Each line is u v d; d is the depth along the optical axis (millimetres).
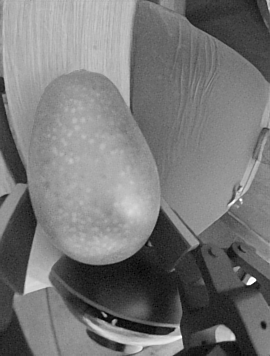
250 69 102
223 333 479
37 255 66
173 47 60
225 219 768
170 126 96
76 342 239
